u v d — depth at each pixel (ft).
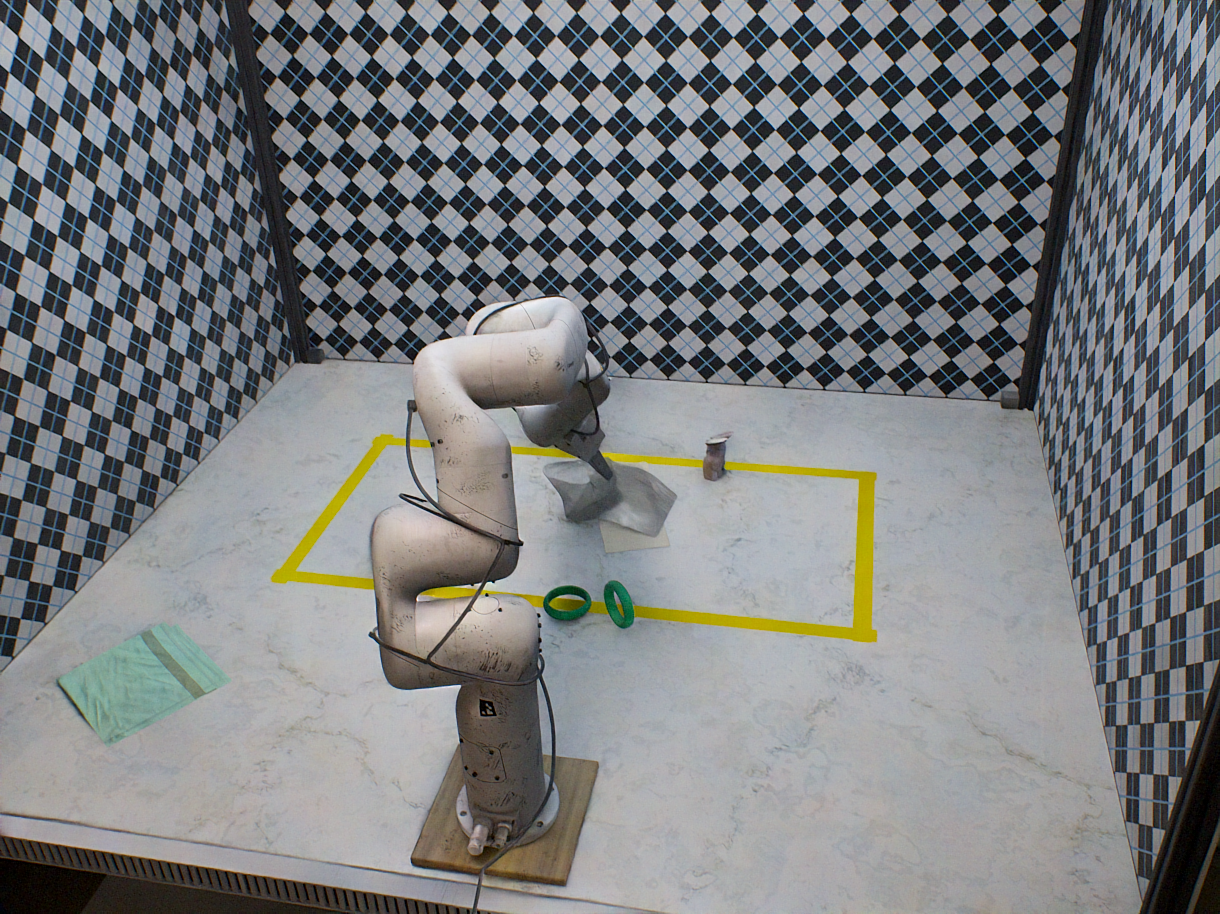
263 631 5.702
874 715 5.072
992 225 6.848
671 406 7.514
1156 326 4.621
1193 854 3.605
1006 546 6.097
